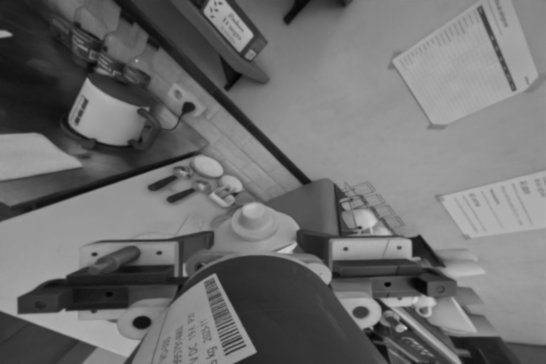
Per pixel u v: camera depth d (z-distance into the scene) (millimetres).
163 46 579
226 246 143
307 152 691
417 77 466
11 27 509
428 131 538
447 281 72
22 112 411
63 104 487
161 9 522
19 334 682
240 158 799
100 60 561
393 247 87
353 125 584
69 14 599
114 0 534
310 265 61
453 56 425
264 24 481
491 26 382
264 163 779
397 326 68
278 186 847
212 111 688
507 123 478
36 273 310
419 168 616
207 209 660
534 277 784
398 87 491
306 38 476
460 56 422
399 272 78
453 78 449
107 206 442
